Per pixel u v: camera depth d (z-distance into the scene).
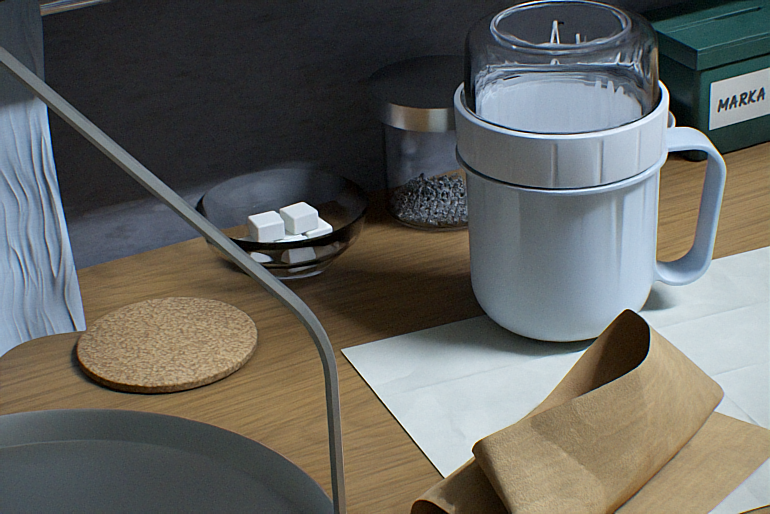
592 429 0.804
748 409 0.907
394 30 1.114
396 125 1.061
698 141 0.954
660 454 0.837
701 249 0.988
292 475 0.852
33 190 0.971
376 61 1.116
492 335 0.980
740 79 1.147
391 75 1.086
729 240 1.065
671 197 1.117
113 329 0.993
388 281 1.040
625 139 0.903
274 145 1.105
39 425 0.903
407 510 0.847
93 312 1.023
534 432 0.799
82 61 1.028
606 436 0.808
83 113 1.040
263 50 1.078
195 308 1.009
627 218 0.929
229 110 1.082
